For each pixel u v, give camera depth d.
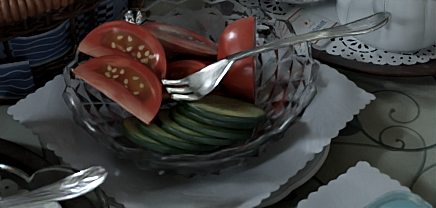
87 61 0.392
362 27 0.420
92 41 0.405
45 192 0.311
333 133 0.395
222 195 0.371
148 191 0.375
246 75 0.402
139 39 0.402
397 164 0.407
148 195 0.371
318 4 0.518
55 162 0.417
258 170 0.388
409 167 0.405
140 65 0.392
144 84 0.386
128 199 0.364
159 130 0.373
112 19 0.457
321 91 0.423
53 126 0.405
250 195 0.366
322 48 0.480
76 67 0.389
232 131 0.378
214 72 0.390
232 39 0.407
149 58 0.401
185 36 0.433
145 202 0.363
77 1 0.419
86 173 0.321
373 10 0.433
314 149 0.388
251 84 0.403
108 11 0.447
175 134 0.370
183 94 0.388
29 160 0.399
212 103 0.391
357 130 0.429
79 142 0.402
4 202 0.302
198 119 0.376
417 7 0.446
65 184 0.316
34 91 0.439
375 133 0.427
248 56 0.393
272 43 0.398
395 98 0.449
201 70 0.396
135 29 0.403
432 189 0.392
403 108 0.442
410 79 0.462
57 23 0.419
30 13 0.391
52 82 0.432
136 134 0.369
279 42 0.399
